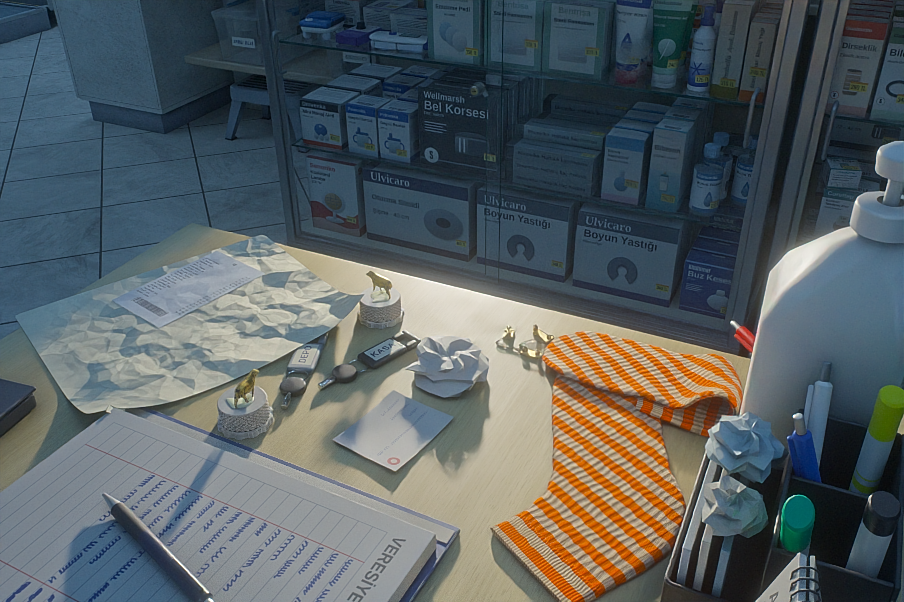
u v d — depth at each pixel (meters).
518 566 0.562
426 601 0.540
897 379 0.520
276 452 0.658
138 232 2.602
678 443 0.662
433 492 0.620
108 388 0.725
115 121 3.375
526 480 0.629
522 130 1.993
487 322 0.807
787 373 0.543
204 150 3.150
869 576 0.429
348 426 0.683
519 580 0.553
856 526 0.488
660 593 0.543
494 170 2.018
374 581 0.531
